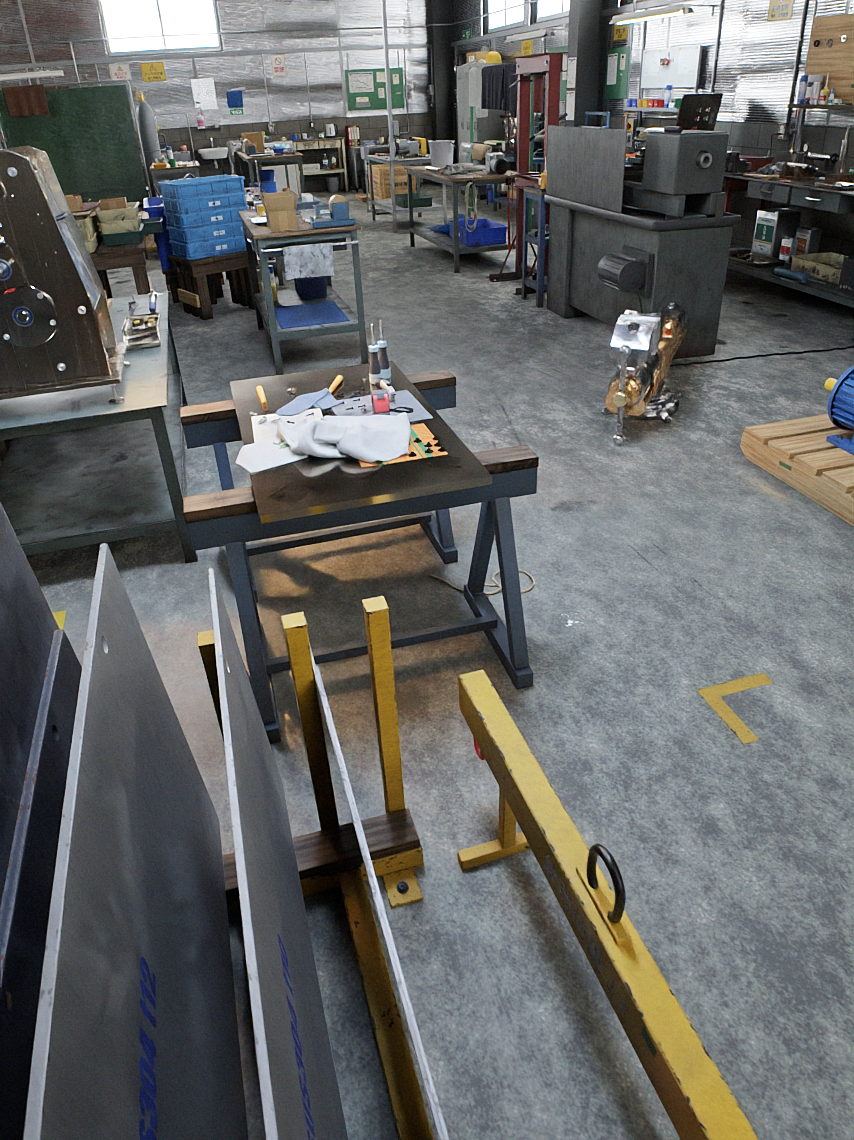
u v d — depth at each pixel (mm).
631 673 2226
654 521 2981
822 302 5781
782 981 1440
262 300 5336
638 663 2263
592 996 1436
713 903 1590
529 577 2679
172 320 6024
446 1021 1408
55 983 651
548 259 5633
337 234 4381
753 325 5282
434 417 2256
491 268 7227
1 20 11236
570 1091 1295
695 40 7076
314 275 4368
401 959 1516
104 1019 737
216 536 1913
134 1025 816
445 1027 1398
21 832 1005
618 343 3425
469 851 1693
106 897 842
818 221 6114
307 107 13073
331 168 13331
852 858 1663
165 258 6345
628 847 1719
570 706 2120
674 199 4222
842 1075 1290
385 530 3002
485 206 11091
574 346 4984
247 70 12534
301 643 1422
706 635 2362
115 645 1186
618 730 2033
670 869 1665
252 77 12607
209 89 12512
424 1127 1213
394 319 5741
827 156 5582
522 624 2156
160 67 12156
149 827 1104
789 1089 1277
